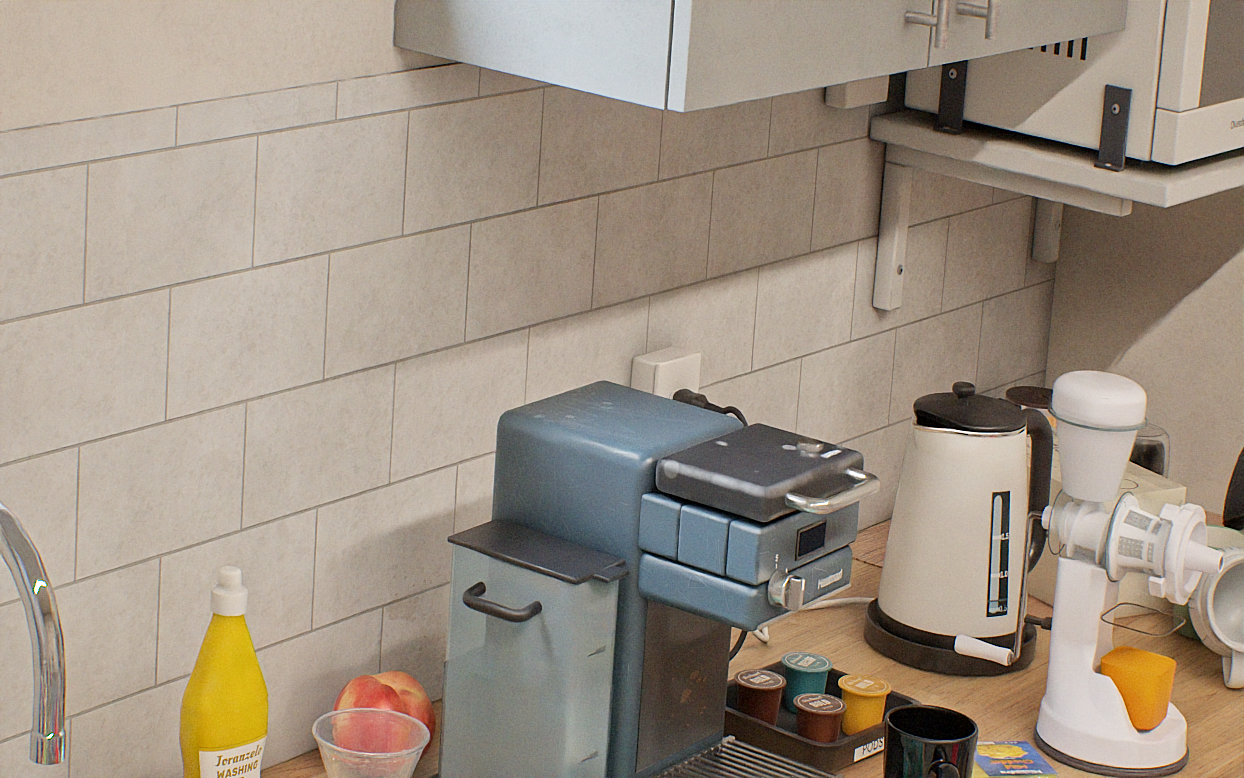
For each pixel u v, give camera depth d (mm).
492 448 3037
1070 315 3924
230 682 2583
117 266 2576
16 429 2516
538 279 3049
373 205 2827
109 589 2636
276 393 2765
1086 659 3048
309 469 2820
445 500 2991
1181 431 3853
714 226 3283
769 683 3015
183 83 2613
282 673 2840
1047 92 3377
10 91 2457
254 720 2603
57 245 2517
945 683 3205
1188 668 3310
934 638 3234
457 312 2955
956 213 3696
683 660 2797
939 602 3228
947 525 3219
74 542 2592
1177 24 3276
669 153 3193
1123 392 2999
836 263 3496
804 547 2700
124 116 2552
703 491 2666
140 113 2566
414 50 2807
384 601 2942
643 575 2711
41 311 2515
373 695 2810
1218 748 3103
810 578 2723
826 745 2929
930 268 3669
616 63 2675
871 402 3613
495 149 2958
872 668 3227
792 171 3388
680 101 2642
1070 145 3441
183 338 2656
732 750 2854
